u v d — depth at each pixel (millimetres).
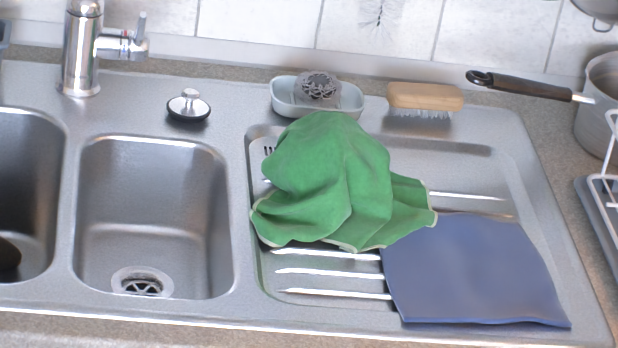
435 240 1617
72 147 1661
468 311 1499
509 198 1732
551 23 1920
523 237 1648
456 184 1742
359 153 1627
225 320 1431
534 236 1663
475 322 1486
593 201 1741
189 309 1439
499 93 1949
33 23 1856
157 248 1738
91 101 1756
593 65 1875
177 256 1731
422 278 1549
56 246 1496
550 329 1504
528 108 1925
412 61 1929
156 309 1431
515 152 1812
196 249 1744
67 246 1497
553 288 1565
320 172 1612
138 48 1740
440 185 1735
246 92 1835
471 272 1573
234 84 1847
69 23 1717
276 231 1568
